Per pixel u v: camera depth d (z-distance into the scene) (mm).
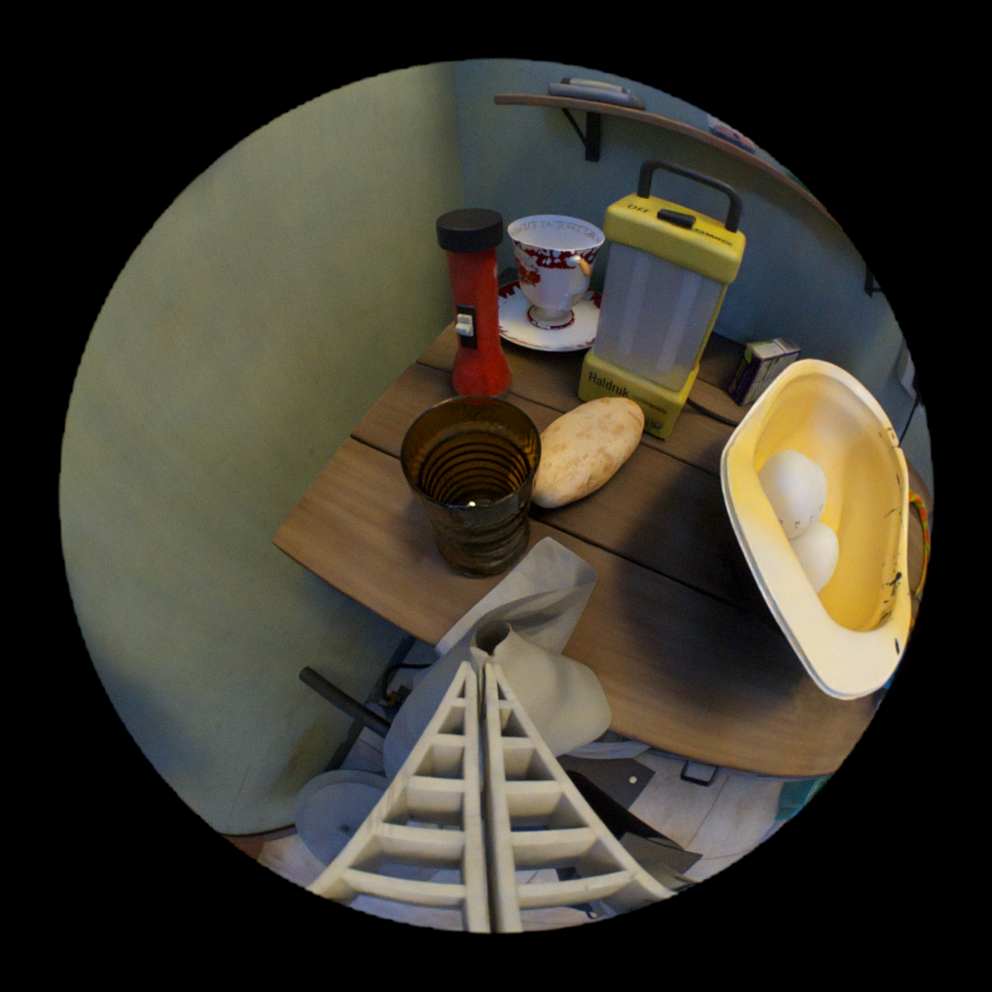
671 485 344
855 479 262
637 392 339
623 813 443
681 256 217
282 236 265
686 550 313
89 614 176
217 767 394
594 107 201
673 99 191
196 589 329
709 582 298
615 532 324
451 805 61
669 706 252
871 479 242
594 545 325
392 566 315
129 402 198
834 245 240
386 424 388
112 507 207
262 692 487
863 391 232
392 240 394
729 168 260
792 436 298
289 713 576
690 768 857
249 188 198
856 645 137
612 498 339
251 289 267
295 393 376
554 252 331
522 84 264
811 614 147
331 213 297
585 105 202
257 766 507
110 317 138
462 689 93
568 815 58
